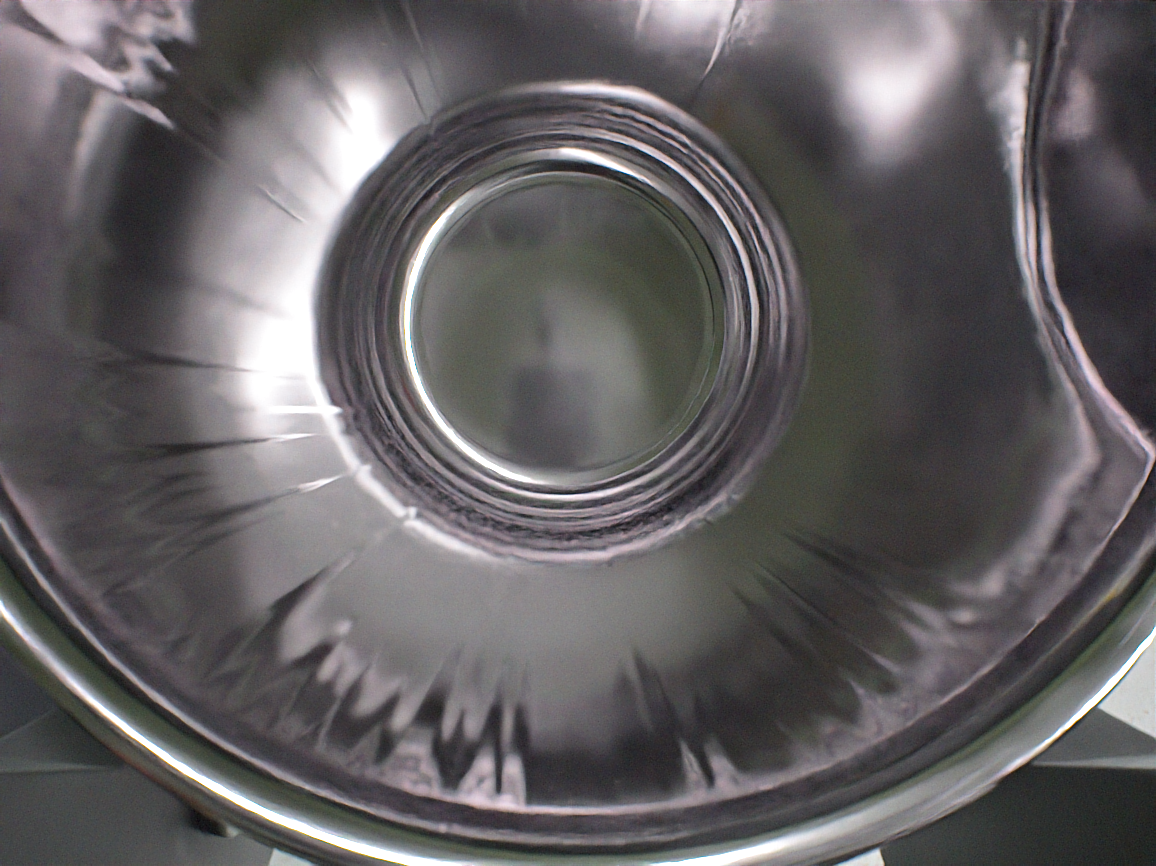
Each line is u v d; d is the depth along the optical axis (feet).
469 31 0.490
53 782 0.201
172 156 0.328
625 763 0.234
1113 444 0.224
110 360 0.276
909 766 0.197
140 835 0.239
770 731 0.236
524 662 0.328
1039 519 0.240
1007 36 0.280
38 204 0.241
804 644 0.288
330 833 0.188
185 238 0.353
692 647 0.330
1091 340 0.256
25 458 0.207
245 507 0.327
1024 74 0.279
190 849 0.267
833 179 0.485
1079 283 0.270
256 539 0.313
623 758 0.238
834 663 0.262
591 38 0.524
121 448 0.261
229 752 0.192
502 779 0.221
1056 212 0.282
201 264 0.372
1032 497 0.250
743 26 0.442
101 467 0.243
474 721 0.259
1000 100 0.300
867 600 0.290
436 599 0.389
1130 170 0.249
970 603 0.239
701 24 0.464
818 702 0.242
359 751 0.215
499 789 0.215
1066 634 0.198
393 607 0.348
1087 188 0.267
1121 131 0.249
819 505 0.414
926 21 0.321
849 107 0.422
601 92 0.617
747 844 0.193
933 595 0.259
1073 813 0.211
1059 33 0.254
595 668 0.324
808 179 0.520
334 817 0.191
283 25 0.362
